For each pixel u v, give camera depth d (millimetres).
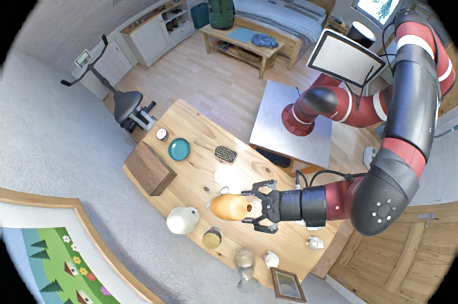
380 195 111
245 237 577
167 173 561
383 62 240
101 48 1208
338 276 979
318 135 762
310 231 574
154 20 1351
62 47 479
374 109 345
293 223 588
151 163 571
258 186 368
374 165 131
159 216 589
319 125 778
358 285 661
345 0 1253
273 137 759
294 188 630
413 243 403
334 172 238
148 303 154
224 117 1691
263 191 629
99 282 116
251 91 1787
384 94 284
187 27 1905
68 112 492
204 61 1947
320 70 393
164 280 262
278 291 369
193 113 728
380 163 120
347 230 1318
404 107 95
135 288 164
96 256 162
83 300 58
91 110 938
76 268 97
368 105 369
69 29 394
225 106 1730
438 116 467
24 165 97
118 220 341
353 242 1164
